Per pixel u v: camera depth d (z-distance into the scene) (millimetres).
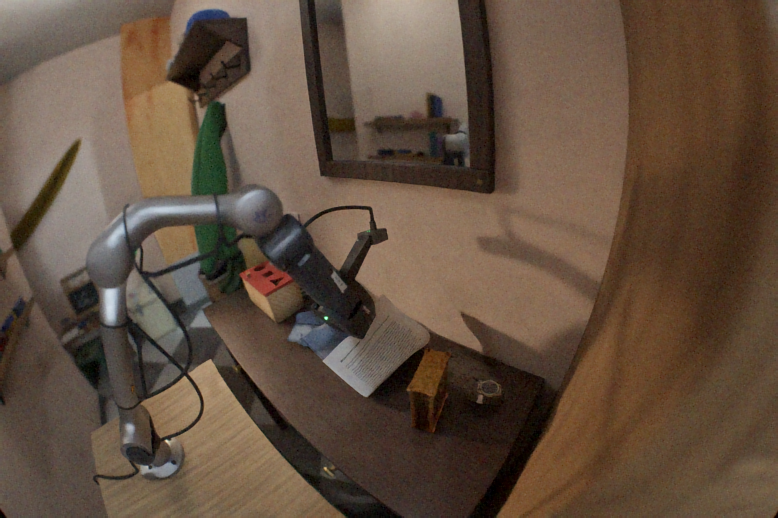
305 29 544
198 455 373
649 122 147
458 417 475
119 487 238
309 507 313
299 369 621
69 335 1161
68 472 328
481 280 555
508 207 458
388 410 509
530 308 501
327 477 966
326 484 934
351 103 573
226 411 483
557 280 444
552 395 533
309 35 546
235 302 892
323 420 493
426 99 461
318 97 616
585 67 282
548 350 504
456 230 549
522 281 493
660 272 99
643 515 55
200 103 1189
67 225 1264
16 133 638
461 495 331
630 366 104
